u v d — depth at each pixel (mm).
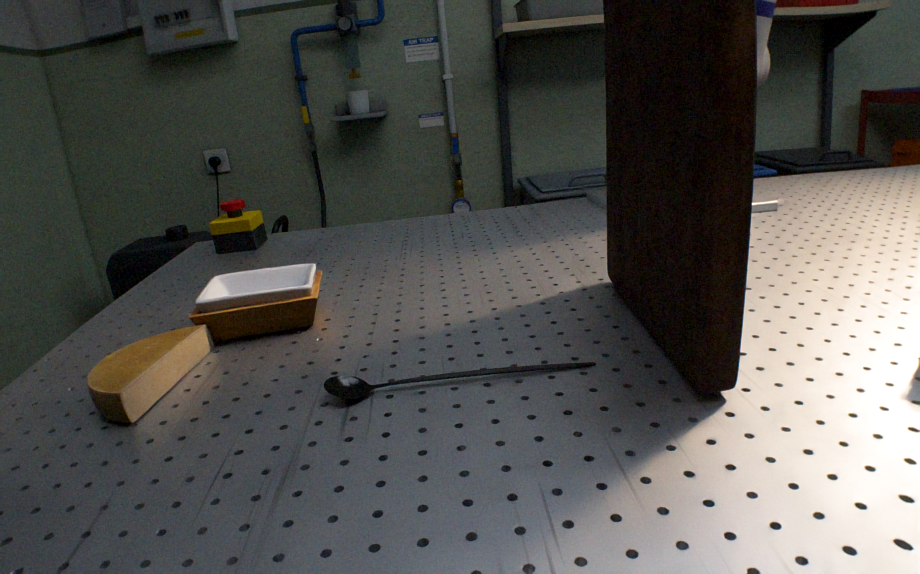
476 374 429
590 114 2021
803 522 261
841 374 383
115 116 1961
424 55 1932
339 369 476
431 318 560
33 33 1838
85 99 1933
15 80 1736
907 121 2055
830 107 1997
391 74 1951
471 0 1877
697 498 290
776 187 949
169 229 1842
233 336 556
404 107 1991
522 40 1927
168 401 453
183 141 2004
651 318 457
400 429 381
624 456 330
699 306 357
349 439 380
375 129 2013
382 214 2122
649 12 386
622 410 375
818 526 256
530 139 2044
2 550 297
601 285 598
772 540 254
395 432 378
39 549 294
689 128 342
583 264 670
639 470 317
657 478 309
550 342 482
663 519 280
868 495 269
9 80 1710
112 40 1868
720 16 290
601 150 2067
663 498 294
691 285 365
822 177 995
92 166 2019
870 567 230
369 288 669
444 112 2001
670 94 367
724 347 358
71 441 403
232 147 2018
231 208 901
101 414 434
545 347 474
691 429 347
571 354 457
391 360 481
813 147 2008
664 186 397
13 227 1687
